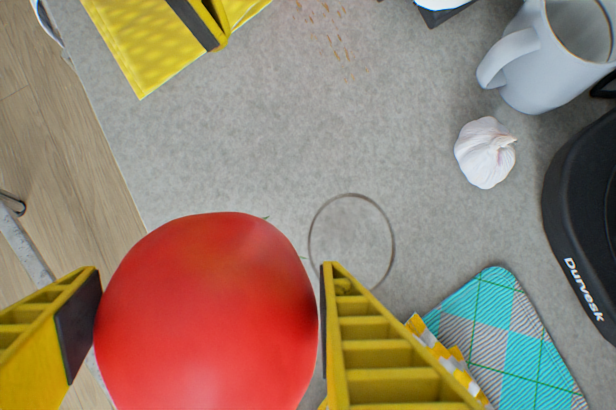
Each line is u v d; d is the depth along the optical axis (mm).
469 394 83
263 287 118
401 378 88
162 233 126
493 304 402
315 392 387
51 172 1314
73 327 119
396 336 103
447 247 412
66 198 1305
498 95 437
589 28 404
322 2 442
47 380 109
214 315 110
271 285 120
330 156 419
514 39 352
